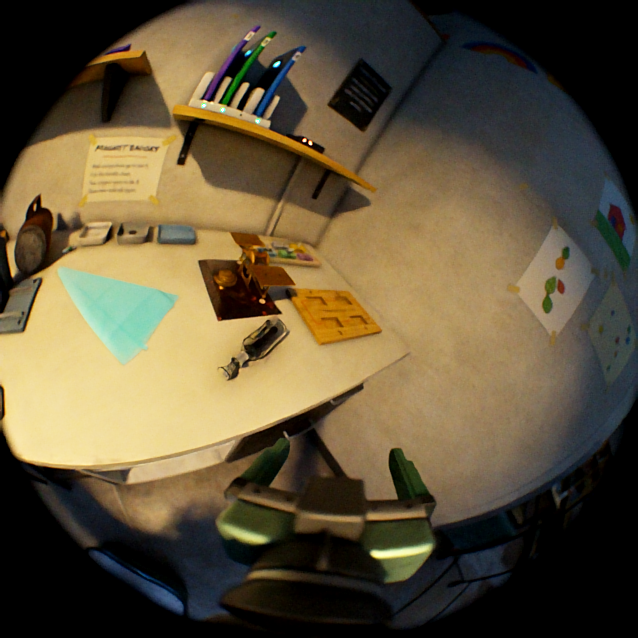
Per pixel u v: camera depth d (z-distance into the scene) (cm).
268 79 29.0
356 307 67.5
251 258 45.8
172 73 18.6
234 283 46.3
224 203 62.1
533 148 25.4
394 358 58.2
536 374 36.8
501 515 41.6
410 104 54.0
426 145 55.6
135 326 27.6
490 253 47.9
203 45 14.9
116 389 19.3
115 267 33.0
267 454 16.0
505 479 36.3
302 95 43.8
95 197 30.7
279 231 84.3
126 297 29.8
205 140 42.3
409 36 23.0
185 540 38.2
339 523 5.8
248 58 19.4
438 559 51.2
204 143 42.9
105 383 18.6
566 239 26.3
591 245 18.2
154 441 18.1
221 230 69.1
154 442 18.0
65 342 16.5
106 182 30.7
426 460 63.5
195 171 48.1
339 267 92.7
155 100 22.9
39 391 8.1
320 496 7.4
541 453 28.2
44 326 13.8
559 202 25.1
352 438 92.1
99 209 34.3
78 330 19.6
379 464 80.2
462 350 56.7
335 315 58.0
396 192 68.9
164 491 53.9
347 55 33.1
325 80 41.1
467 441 52.3
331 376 42.4
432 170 56.8
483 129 37.2
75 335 18.7
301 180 71.2
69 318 19.1
